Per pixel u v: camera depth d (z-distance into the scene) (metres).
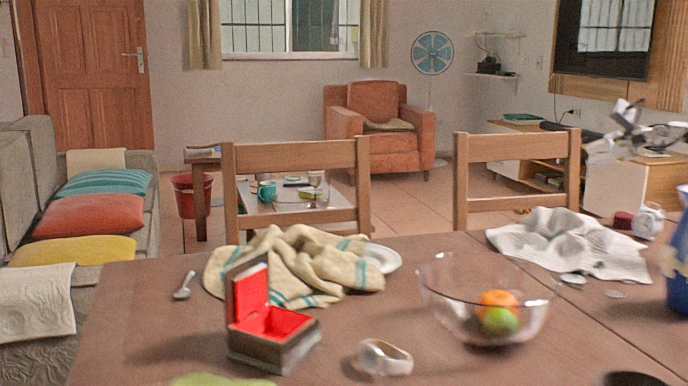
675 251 0.966
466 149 1.718
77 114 4.874
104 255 1.834
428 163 4.989
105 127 4.949
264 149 1.579
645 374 0.633
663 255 0.993
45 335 1.515
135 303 1.016
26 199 2.371
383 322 0.952
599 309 1.001
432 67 5.544
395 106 5.299
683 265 0.952
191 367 0.821
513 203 1.784
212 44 5.120
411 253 1.255
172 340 0.894
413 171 4.991
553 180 4.400
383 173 5.371
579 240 1.199
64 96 4.818
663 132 1.189
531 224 1.441
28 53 4.723
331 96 5.338
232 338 0.834
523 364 0.832
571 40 4.363
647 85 3.824
